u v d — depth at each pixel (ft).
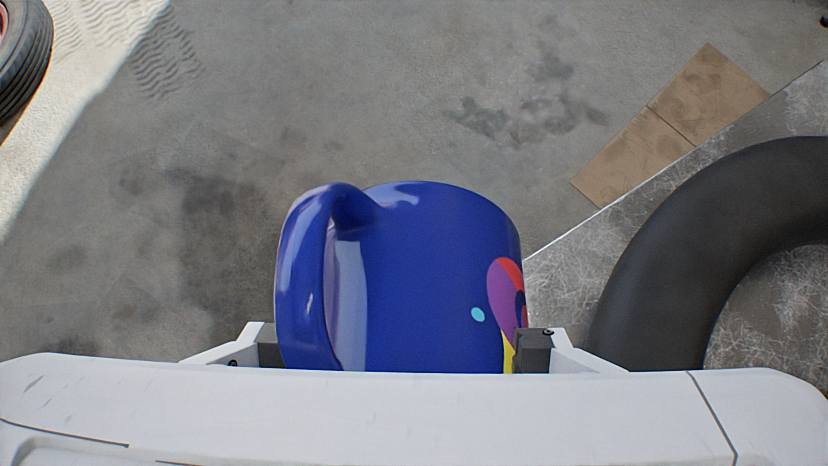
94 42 5.854
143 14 5.912
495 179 4.991
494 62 5.363
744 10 5.420
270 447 0.386
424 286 0.669
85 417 0.403
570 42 5.387
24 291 4.983
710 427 0.399
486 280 0.700
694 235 1.573
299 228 0.597
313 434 0.402
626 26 5.415
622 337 1.515
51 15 6.076
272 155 5.214
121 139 5.408
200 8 5.856
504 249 0.752
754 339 1.754
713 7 5.446
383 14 5.630
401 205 0.730
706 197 1.612
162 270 4.945
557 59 5.334
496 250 0.738
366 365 0.620
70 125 5.524
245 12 5.780
